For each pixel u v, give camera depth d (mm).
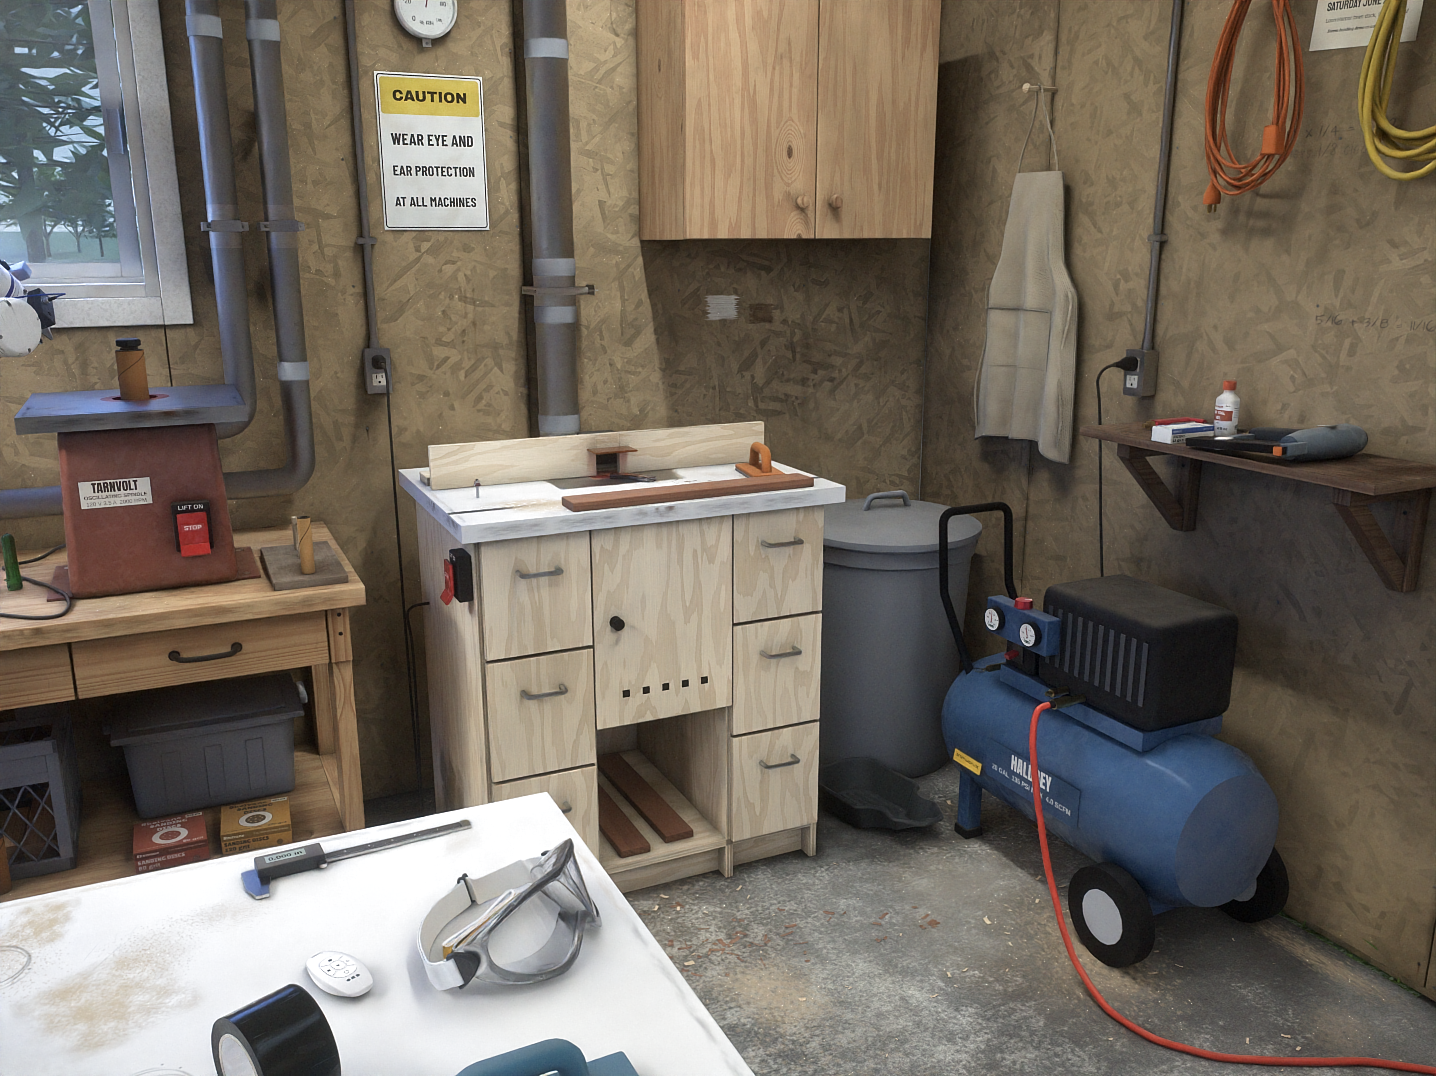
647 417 3145
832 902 2579
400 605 2971
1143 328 2701
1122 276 2742
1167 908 2378
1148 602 2396
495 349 2929
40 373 2521
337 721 2395
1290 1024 2174
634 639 2422
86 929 1129
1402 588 2154
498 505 2358
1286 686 2452
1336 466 2099
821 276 3274
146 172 2522
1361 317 2211
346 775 2427
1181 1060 2079
